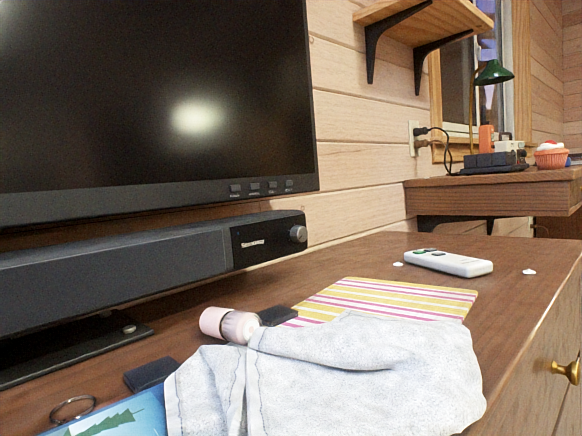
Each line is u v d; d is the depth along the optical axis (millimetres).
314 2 801
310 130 601
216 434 199
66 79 347
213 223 442
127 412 234
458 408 202
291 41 567
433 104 1221
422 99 1193
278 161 549
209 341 363
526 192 879
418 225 1164
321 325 268
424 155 1207
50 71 338
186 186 439
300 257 719
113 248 345
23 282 294
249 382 219
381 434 186
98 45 367
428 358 241
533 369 384
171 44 424
